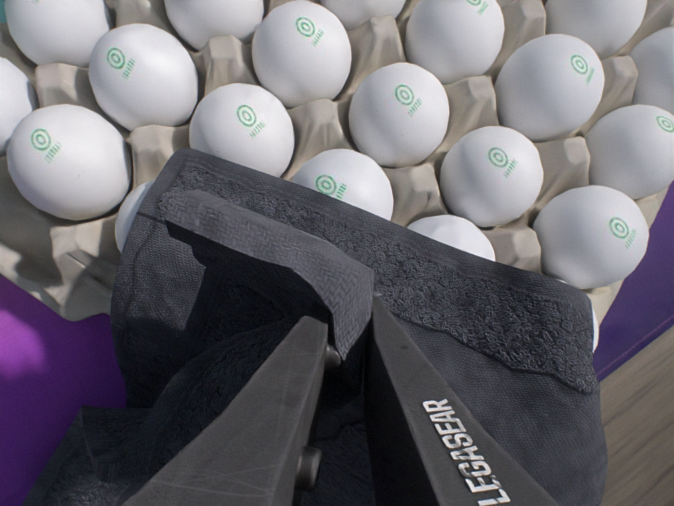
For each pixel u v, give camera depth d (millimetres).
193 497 52
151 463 107
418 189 195
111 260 195
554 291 157
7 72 189
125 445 134
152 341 176
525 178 190
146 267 171
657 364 238
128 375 196
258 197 175
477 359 163
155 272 171
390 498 74
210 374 109
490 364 161
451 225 186
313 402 78
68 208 186
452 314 169
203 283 148
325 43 195
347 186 179
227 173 179
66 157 174
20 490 204
